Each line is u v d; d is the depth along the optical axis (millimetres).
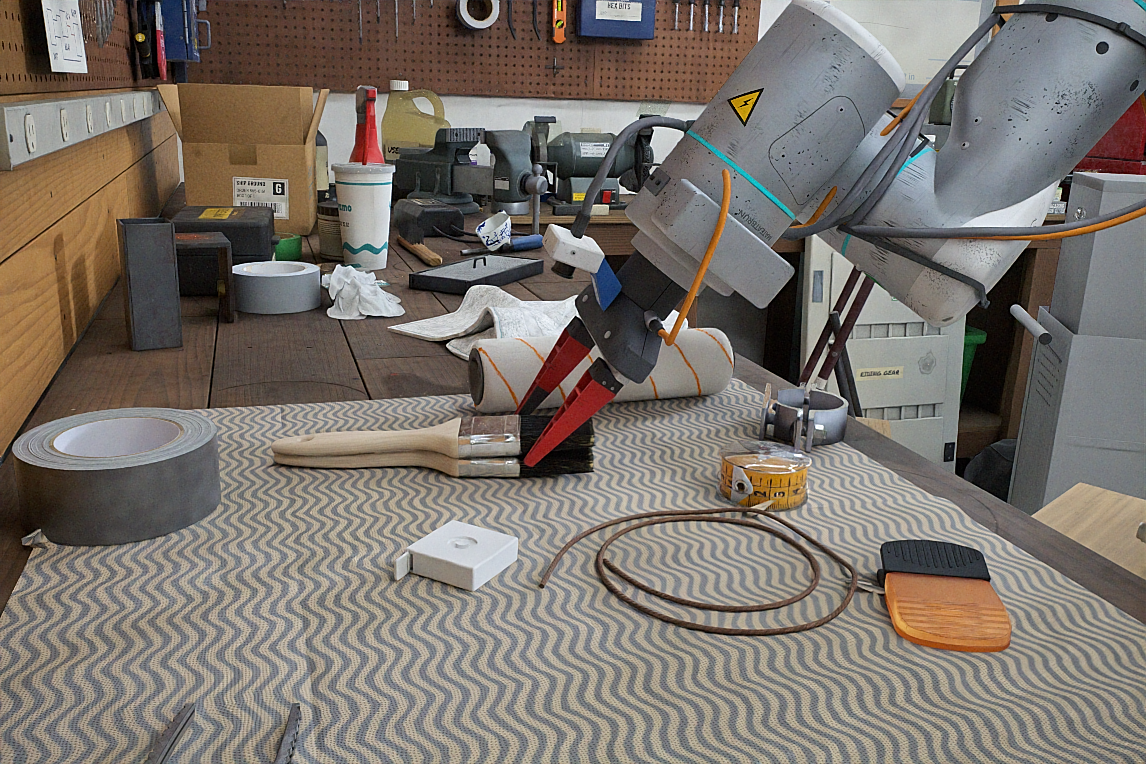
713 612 562
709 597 579
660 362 915
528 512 687
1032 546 664
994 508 725
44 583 568
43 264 938
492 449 729
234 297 1263
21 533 633
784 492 700
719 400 956
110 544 616
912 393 2954
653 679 495
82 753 427
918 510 707
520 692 481
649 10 3003
